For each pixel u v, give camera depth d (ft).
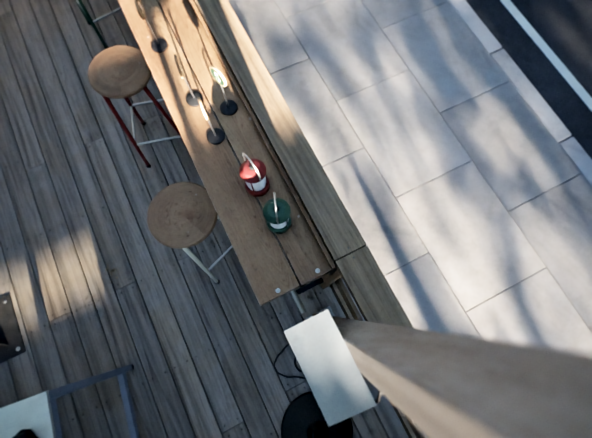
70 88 8.222
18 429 4.205
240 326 6.814
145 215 7.403
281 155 4.031
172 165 7.718
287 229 3.923
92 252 7.179
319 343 2.644
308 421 6.223
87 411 6.389
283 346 6.723
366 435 6.324
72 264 7.109
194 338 6.746
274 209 3.451
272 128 4.124
